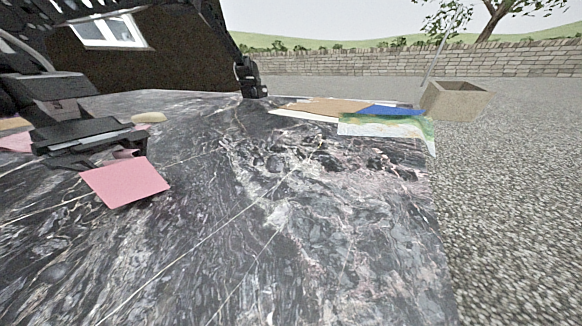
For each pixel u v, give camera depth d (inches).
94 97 40.14
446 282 5.88
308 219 8.31
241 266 6.50
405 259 6.57
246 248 7.12
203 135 17.99
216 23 21.04
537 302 27.55
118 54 119.31
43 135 8.06
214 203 9.40
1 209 9.43
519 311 26.66
